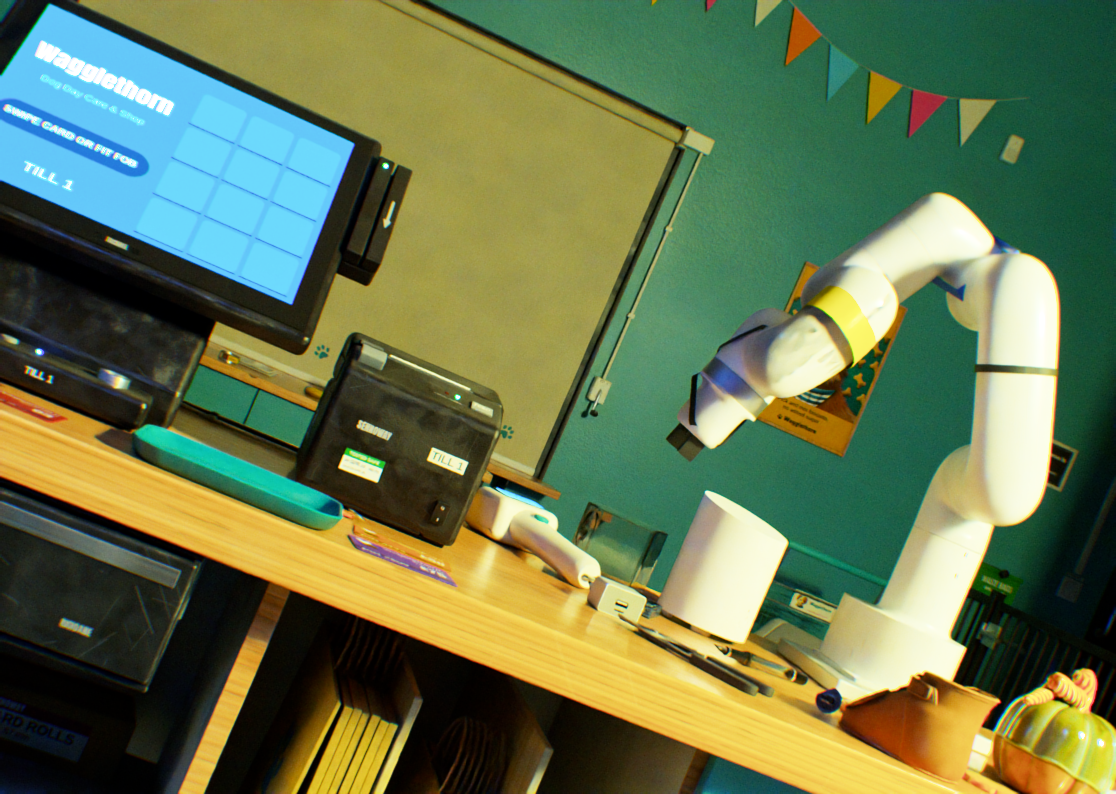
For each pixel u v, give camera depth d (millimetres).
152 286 1329
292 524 1179
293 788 1272
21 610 1139
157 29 5502
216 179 1412
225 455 1283
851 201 5977
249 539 1165
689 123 5832
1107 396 6249
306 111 1518
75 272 1353
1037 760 1432
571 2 5710
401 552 1270
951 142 6032
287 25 5586
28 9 1437
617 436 5885
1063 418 6221
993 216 6091
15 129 1347
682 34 5798
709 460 5961
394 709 1349
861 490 6087
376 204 1476
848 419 6043
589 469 5875
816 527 6065
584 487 5878
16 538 1134
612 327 5844
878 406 6070
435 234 5745
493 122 5753
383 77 5665
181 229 1360
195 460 1255
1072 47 6091
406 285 5739
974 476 1577
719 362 1662
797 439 6020
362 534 1274
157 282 1325
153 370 1339
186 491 1154
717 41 5825
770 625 3383
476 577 1321
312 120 1514
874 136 5972
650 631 1398
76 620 1147
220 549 1162
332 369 5713
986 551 6209
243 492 1176
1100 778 1428
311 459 1372
